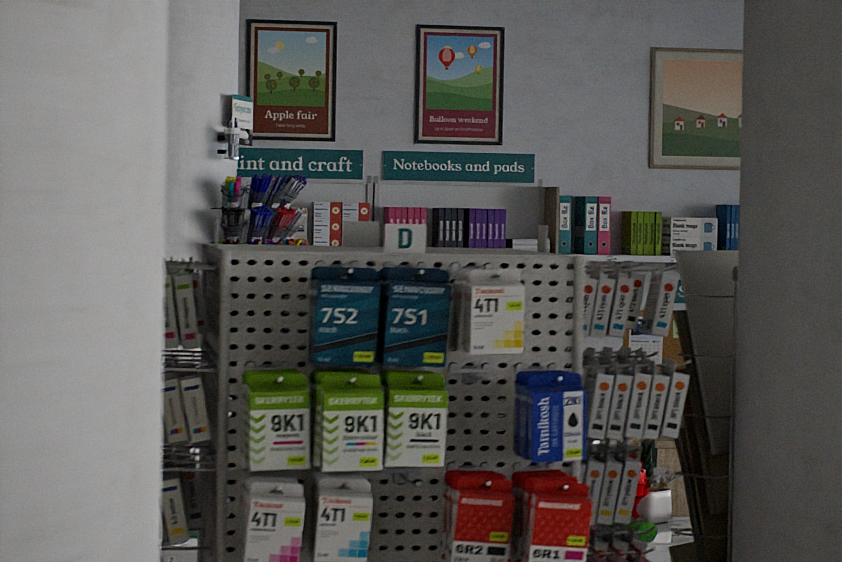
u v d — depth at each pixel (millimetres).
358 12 11907
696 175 12245
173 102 7544
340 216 11563
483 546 2895
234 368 2982
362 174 11925
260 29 11814
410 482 2919
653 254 11947
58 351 1424
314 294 2881
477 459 3041
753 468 3243
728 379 3621
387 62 11942
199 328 3184
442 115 11991
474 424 3038
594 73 12132
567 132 12118
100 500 1481
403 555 3028
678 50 12188
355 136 11926
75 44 1432
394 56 11947
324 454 2809
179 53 7552
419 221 11641
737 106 12261
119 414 1509
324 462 2811
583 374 3381
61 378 1428
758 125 3240
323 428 2802
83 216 1447
